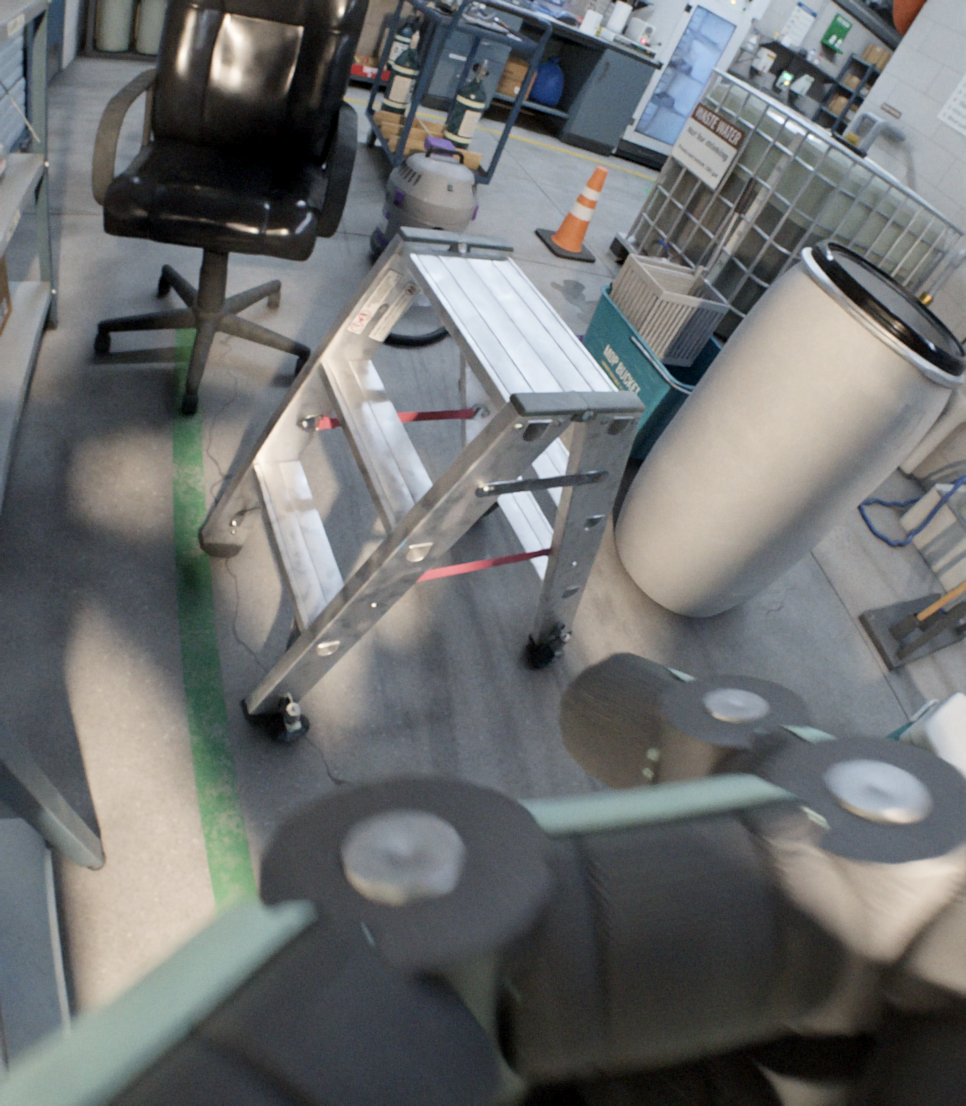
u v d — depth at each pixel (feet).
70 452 4.442
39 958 1.955
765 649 5.733
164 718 3.546
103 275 5.867
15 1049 1.688
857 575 7.131
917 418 3.701
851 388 3.656
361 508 5.133
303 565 3.470
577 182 13.094
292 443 3.799
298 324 6.380
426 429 6.005
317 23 4.319
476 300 2.884
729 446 4.406
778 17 15.105
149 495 4.483
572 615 4.502
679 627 5.522
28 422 4.453
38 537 3.922
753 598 6.134
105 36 10.026
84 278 5.741
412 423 5.992
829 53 16.376
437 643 4.589
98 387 4.935
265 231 4.218
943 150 8.438
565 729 0.367
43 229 4.494
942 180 8.581
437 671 4.443
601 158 15.543
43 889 2.135
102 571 3.971
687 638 5.471
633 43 13.330
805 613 6.292
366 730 3.985
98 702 3.439
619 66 13.615
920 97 8.572
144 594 3.993
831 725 5.406
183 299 5.679
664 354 6.473
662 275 6.285
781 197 7.374
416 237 2.990
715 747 0.272
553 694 4.647
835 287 3.588
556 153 14.251
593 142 15.472
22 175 3.721
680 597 5.355
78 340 5.184
